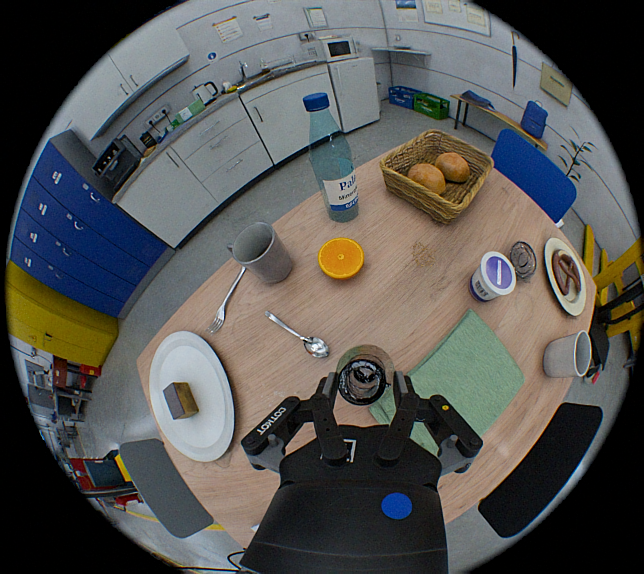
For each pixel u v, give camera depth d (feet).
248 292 1.265
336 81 3.741
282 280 1.240
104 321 4.512
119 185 2.577
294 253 1.293
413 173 1.142
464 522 1.184
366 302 1.082
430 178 1.082
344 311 1.090
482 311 0.907
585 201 2.001
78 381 4.340
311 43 2.702
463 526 1.115
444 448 0.240
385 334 0.999
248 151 4.393
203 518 0.841
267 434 0.309
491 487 0.447
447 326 0.935
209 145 3.579
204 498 0.729
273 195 5.132
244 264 0.968
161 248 4.826
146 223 3.777
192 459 0.886
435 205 1.037
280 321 1.128
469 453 0.195
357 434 0.308
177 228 4.623
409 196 1.258
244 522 0.628
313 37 2.926
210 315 1.271
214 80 3.080
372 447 0.270
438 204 0.999
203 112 2.754
